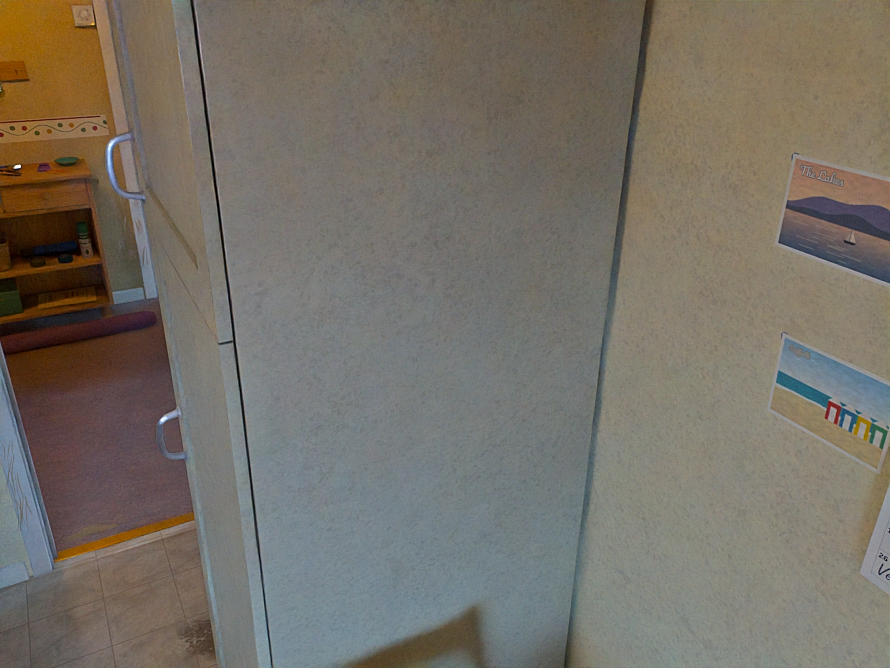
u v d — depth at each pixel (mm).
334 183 873
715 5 905
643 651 1296
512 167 979
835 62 789
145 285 4261
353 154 869
